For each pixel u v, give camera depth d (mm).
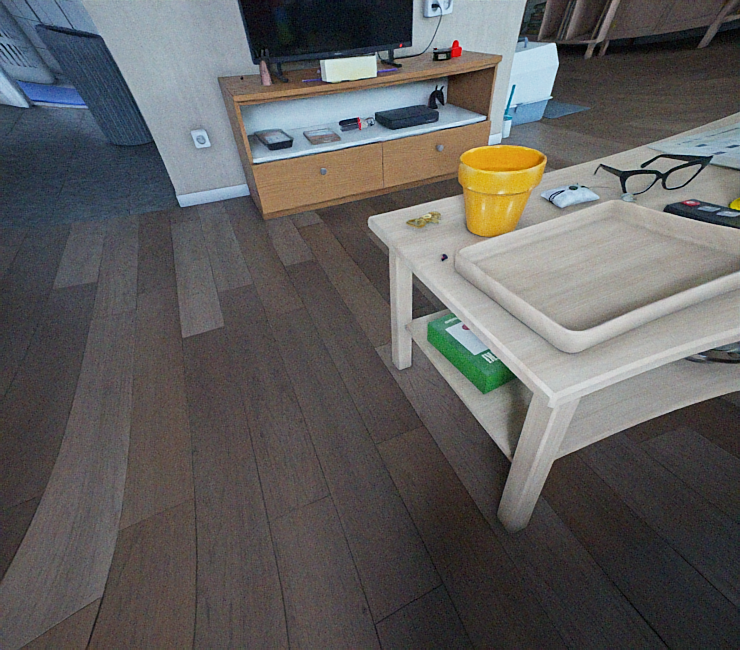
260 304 1384
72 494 894
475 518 793
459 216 822
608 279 612
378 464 891
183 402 1062
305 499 840
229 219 1932
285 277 1511
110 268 1620
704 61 3353
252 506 836
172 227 1889
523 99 2761
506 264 661
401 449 916
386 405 1015
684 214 734
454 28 2111
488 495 826
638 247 675
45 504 886
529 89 2738
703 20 3645
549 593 703
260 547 775
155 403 1066
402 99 2189
